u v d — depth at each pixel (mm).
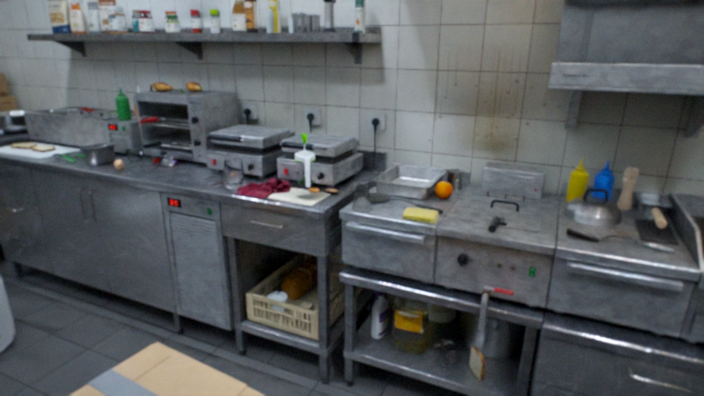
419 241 1662
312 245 1871
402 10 2114
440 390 2077
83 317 2606
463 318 2056
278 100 2541
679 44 1649
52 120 2816
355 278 1858
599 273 1430
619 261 1410
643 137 1860
